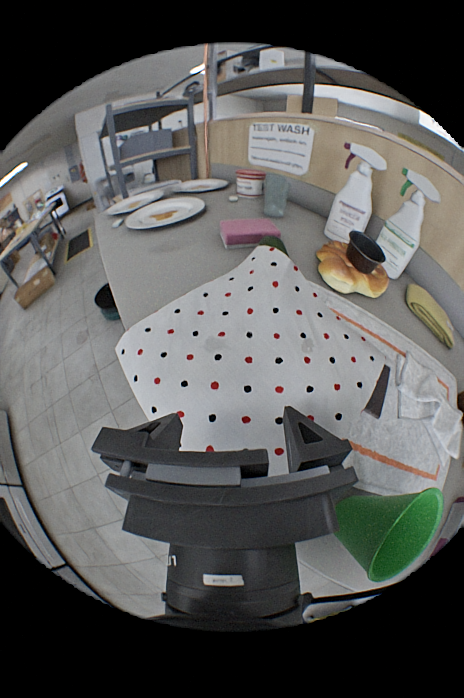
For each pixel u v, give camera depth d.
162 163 1.027
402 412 0.167
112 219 0.476
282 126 0.328
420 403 0.166
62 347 1.218
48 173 2.314
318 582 0.313
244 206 0.473
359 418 0.172
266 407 0.183
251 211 0.450
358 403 0.173
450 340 0.210
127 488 0.050
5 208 1.702
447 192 0.118
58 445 0.792
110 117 0.264
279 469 0.149
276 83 0.244
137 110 0.315
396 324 0.250
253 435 0.168
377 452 0.147
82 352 1.203
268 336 0.222
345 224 0.330
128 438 0.074
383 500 0.074
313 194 0.446
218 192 0.565
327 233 0.381
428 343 0.230
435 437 0.137
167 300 0.262
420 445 0.139
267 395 0.189
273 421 0.175
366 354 0.206
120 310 0.252
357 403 0.173
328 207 0.438
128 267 0.309
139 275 0.295
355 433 0.163
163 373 0.201
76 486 0.662
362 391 0.180
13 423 0.755
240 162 0.575
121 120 0.377
